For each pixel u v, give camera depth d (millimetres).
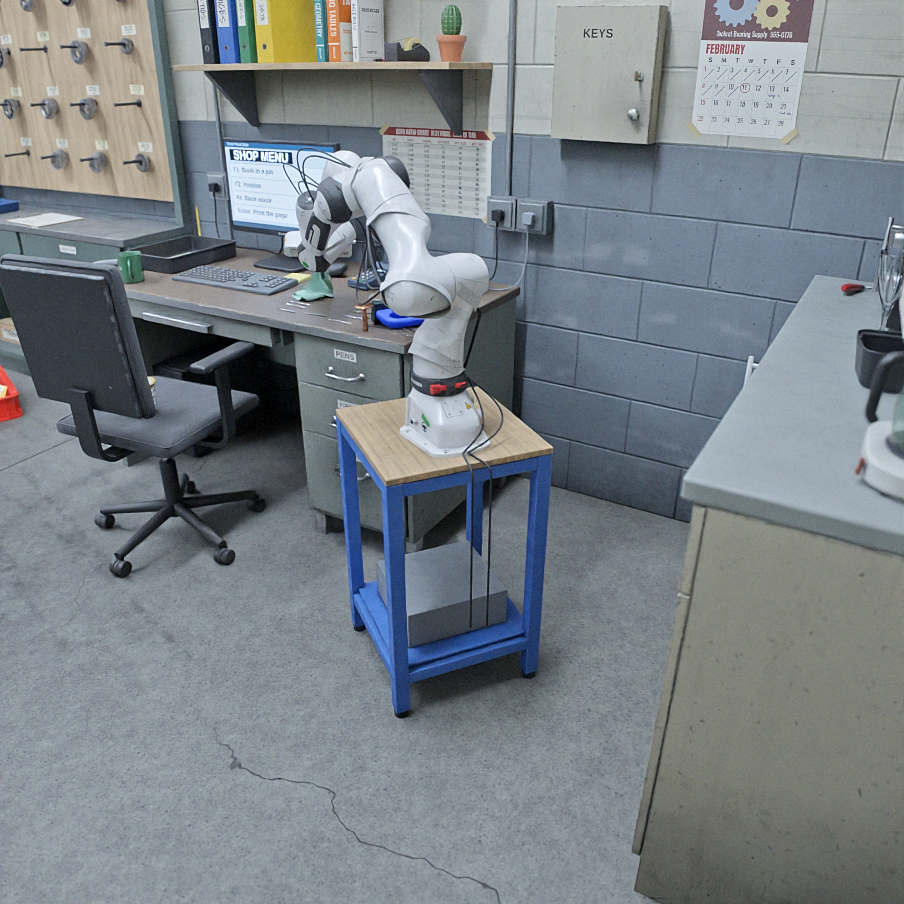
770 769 1183
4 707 1867
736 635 1119
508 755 1763
